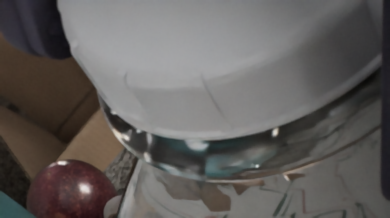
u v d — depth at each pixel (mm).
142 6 143
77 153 1366
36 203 627
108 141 1377
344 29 128
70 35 147
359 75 133
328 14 126
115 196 640
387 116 125
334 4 127
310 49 128
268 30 129
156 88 135
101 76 142
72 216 621
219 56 130
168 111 138
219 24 134
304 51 128
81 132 1353
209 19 135
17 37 167
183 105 136
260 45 128
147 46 138
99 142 1372
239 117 136
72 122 1804
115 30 143
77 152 1365
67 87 1773
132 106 143
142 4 143
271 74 129
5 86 1737
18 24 164
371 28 130
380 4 129
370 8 128
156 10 141
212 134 139
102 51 141
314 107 134
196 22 136
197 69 131
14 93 1747
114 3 146
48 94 1767
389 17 113
